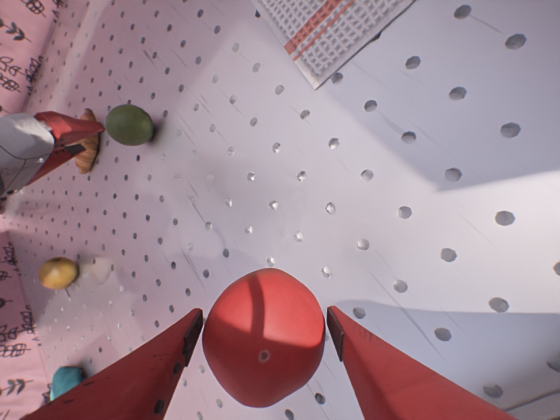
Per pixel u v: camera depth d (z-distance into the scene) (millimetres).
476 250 186
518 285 174
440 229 197
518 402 173
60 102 549
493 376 180
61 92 547
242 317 93
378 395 65
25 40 556
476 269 186
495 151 181
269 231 276
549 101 167
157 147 376
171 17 363
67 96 532
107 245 445
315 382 248
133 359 75
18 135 188
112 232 438
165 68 369
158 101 376
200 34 333
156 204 376
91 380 66
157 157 376
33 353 571
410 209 211
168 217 362
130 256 409
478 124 186
